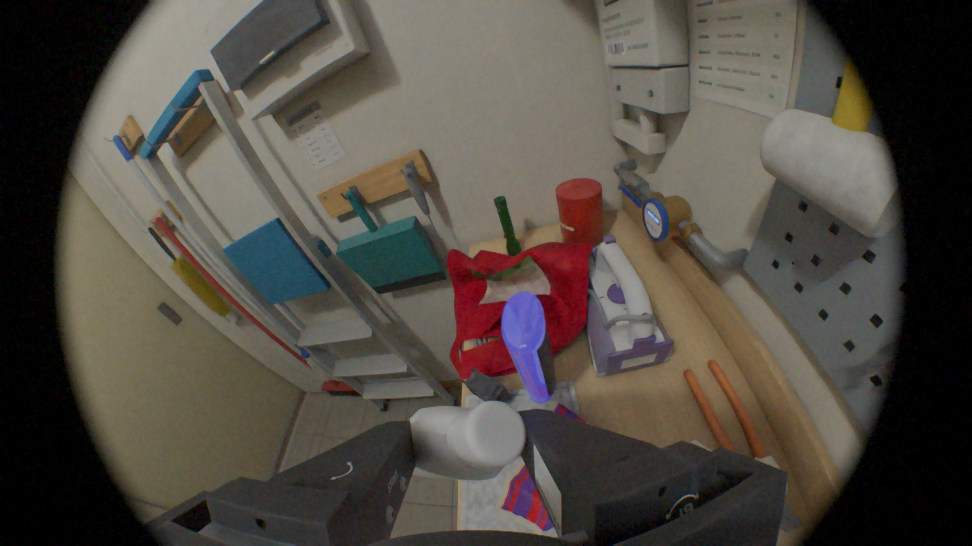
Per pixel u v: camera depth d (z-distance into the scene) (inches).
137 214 22.57
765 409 8.20
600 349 14.06
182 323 35.22
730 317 11.13
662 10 7.86
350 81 17.00
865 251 3.49
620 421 11.41
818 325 5.47
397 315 36.71
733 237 10.67
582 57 15.98
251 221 25.40
